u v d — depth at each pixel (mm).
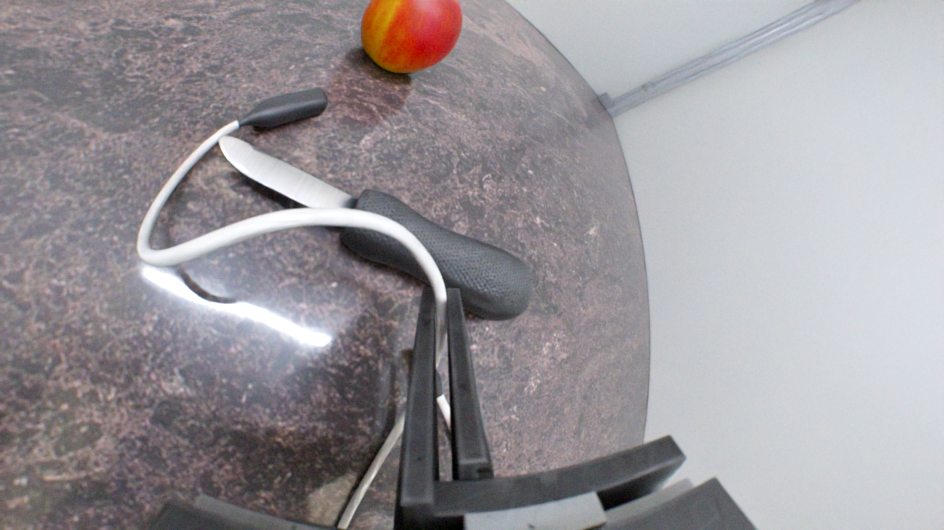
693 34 322
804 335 179
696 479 222
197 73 78
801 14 182
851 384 121
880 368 103
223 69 88
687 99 407
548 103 315
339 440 99
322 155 122
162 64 66
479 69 233
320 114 124
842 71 154
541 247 219
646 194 457
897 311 100
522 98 270
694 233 359
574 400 209
